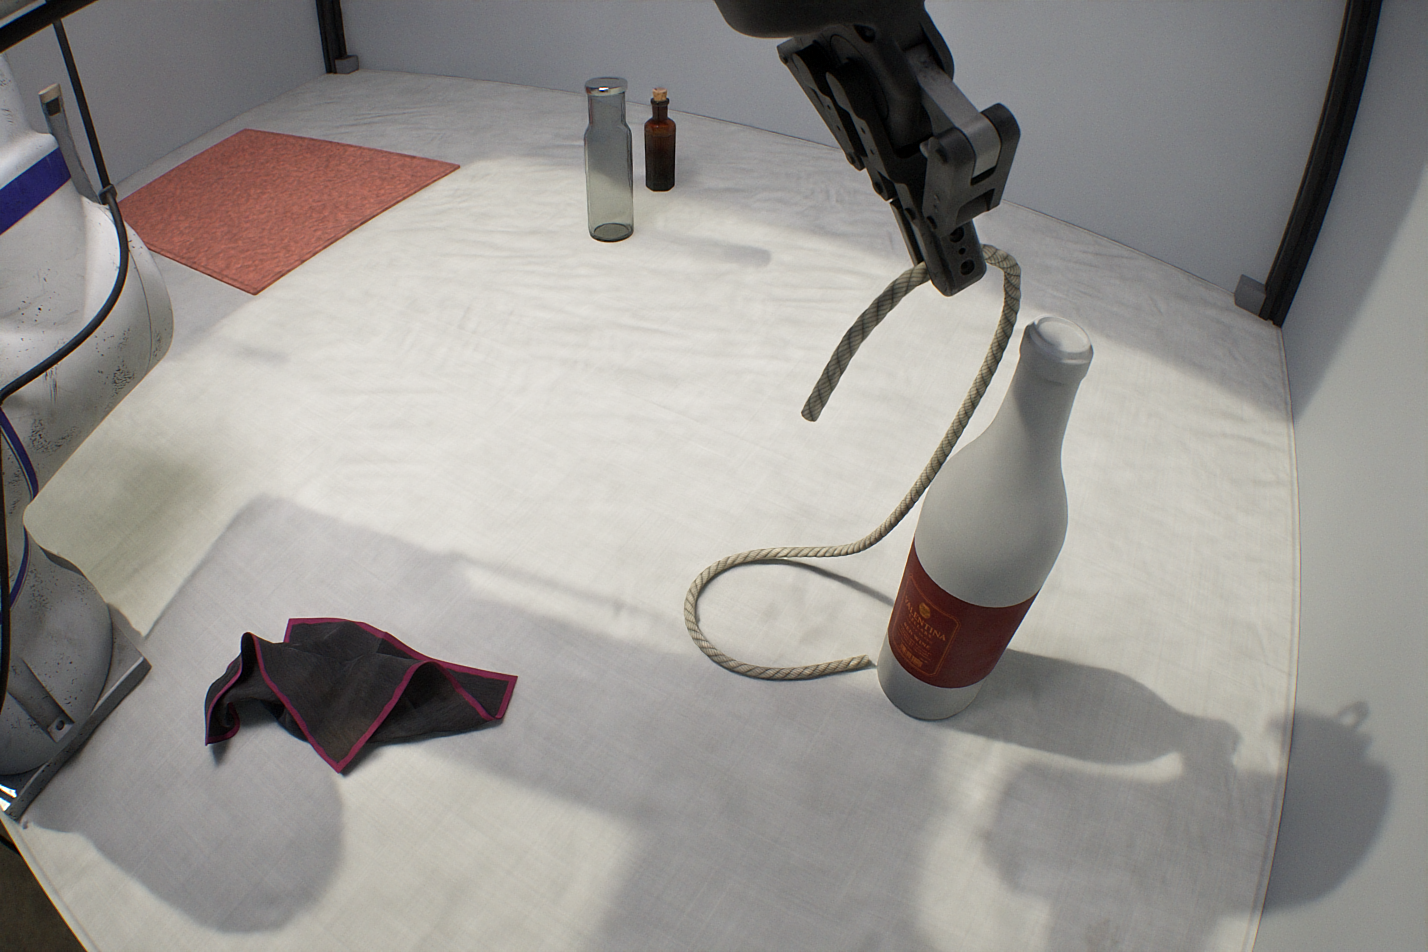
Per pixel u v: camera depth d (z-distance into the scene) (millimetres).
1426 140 430
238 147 1250
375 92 1408
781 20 202
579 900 432
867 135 243
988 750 498
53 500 645
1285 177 786
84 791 444
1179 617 566
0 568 369
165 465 680
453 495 656
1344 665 434
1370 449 501
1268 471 685
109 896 392
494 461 684
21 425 397
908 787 483
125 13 1044
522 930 417
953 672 468
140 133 1213
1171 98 825
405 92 1390
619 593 591
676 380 759
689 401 738
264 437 706
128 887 400
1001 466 379
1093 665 541
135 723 490
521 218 986
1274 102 735
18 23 120
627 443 700
